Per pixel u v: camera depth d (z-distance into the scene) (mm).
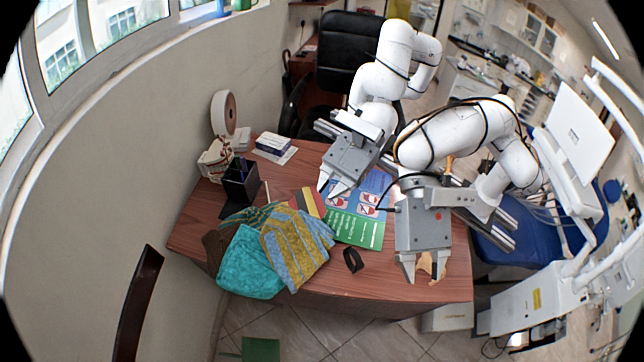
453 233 680
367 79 468
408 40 395
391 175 814
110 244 353
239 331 1038
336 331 1093
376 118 481
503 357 869
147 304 461
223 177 632
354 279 578
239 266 508
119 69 360
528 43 1904
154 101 449
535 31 1747
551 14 1318
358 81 486
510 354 868
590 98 1927
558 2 978
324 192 750
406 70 436
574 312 895
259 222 631
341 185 473
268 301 1015
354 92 504
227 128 735
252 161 675
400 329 1101
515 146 349
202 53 585
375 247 633
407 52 411
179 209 667
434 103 2303
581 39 1168
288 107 1139
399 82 440
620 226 642
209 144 801
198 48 554
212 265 539
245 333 1036
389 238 661
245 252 522
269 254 533
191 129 661
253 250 539
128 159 403
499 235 632
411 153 328
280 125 1145
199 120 695
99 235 317
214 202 694
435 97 2275
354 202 734
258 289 522
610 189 517
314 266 566
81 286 233
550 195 1902
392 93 455
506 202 1077
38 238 126
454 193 282
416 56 489
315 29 2139
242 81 940
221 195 714
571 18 1018
